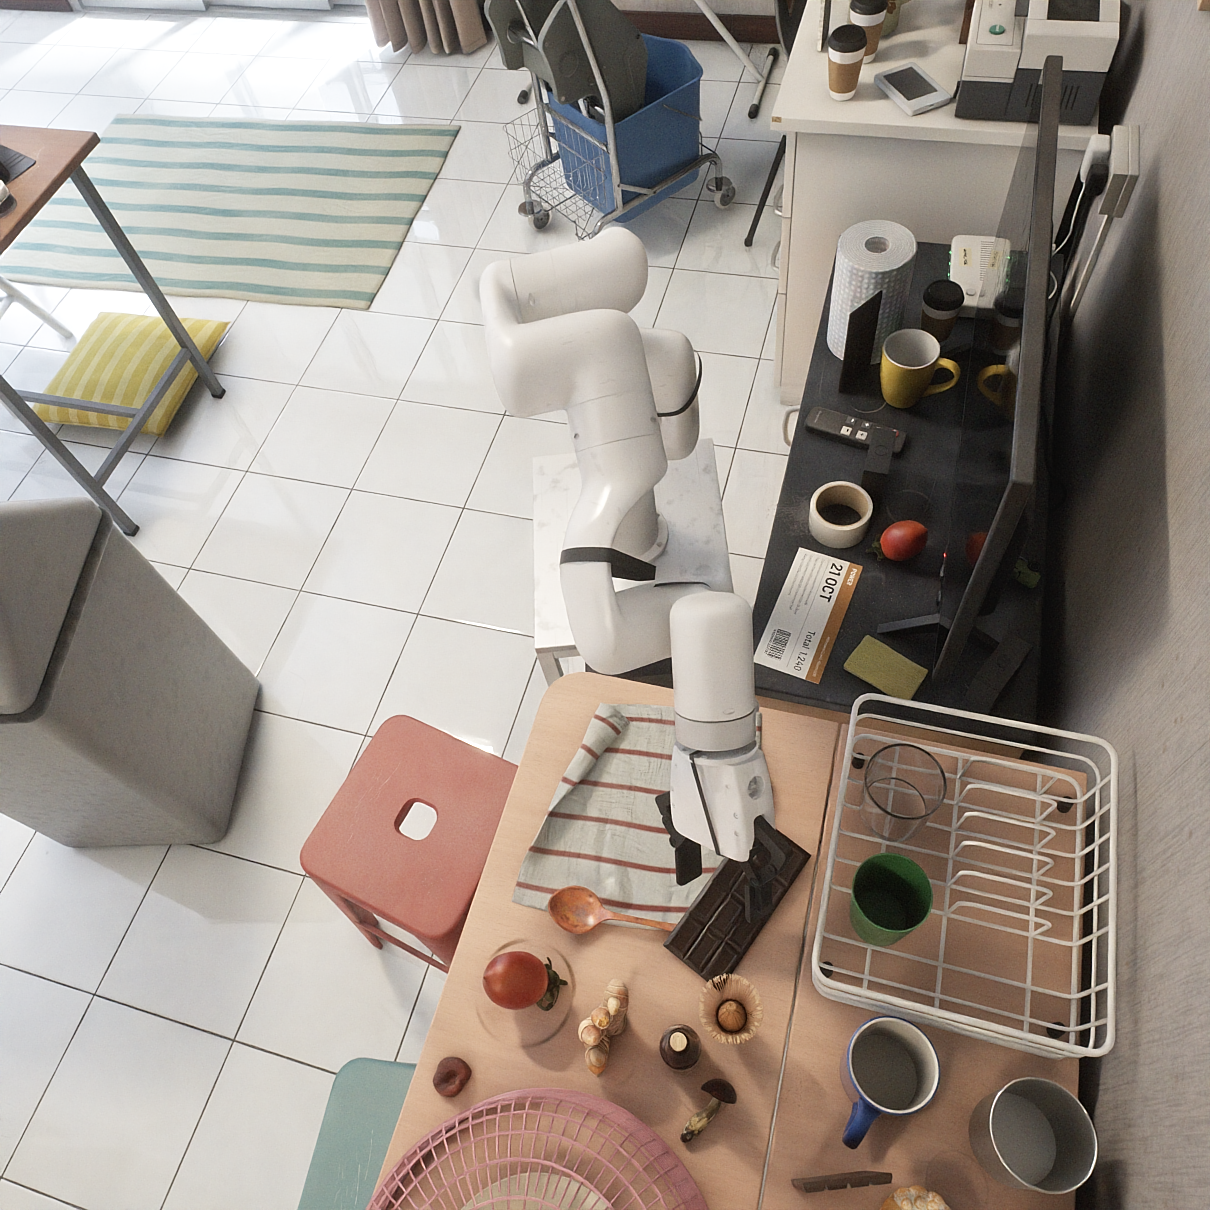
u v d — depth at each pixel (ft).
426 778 4.705
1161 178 4.164
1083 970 3.281
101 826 5.871
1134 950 2.852
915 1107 2.683
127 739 5.179
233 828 6.246
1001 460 3.231
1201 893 2.466
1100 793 3.449
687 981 3.214
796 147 5.759
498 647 6.757
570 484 5.087
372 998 5.593
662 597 2.922
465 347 8.400
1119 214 4.762
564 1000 3.225
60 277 9.503
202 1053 5.531
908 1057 3.005
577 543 2.830
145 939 5.919
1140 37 5.132
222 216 9.772
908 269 4.883
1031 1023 3.039
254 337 8.763
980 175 5.591
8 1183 5.278
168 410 8.116
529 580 7.030
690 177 8.583
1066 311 5.824
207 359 8.552
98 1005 5.737
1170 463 3.341
